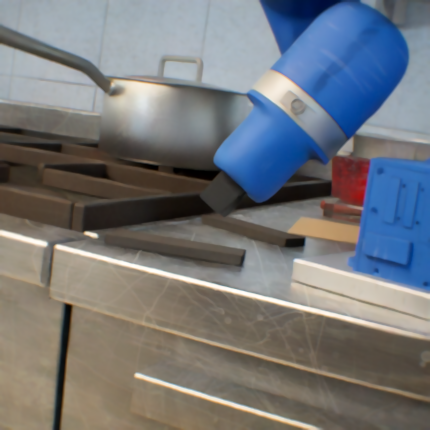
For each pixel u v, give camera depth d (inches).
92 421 22.82
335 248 27.23
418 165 19.63
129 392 22.16
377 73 21.11
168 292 20.06
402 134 46.75
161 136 39.71
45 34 57.48
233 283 19.82
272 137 21.16
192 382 20.37
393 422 18.88
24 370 23.63
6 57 59.24
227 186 21.85
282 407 19.44
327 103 21.09
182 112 39.52
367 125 47.68
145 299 20.37
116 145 40.76
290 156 21.52
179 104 39.42
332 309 18.51
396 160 20.56
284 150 21.31
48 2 57.16
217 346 20.82
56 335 22.97
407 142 38.00
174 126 39.61
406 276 19.45
